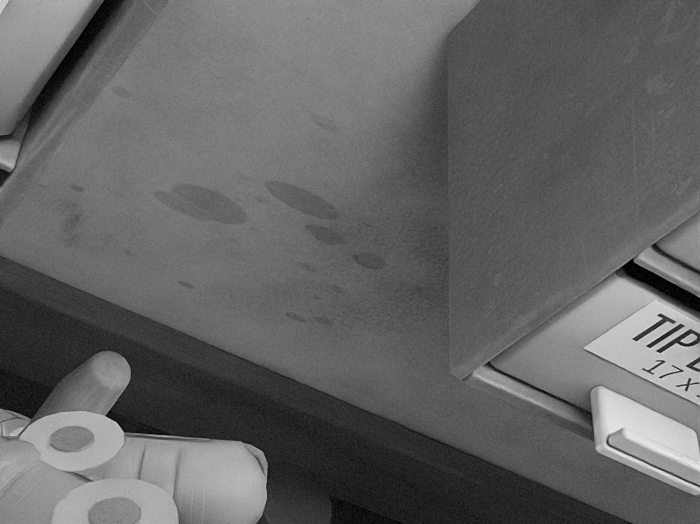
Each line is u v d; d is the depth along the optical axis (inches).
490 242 15.97
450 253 16.73
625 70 14.96
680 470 15.47
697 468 15.45
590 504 30.95
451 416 28.25
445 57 20.27
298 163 22.29
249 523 9.03
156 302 25.56
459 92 18.50
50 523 8.19
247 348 26.63
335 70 20.59
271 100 21.16
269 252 24.19
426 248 23.88
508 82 17.33
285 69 20.62
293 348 26.55
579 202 14.63
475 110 17.83
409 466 28.48
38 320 24.91
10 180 11.48
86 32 11.12
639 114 14.34
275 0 19.55
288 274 24.68
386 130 21.57
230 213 23.39
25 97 10.88
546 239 14.90
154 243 24.15
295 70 20.63
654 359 15.28
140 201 23.25
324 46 20.21
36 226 23.93
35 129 11.28
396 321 25.67
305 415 27.07
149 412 27.27
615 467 29.58
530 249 15.11
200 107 21.36
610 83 15.12
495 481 29.20
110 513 8.28
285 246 24.03
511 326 14.79
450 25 19.77
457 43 19.26
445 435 28.86
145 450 9.03
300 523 22.60
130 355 25.67
